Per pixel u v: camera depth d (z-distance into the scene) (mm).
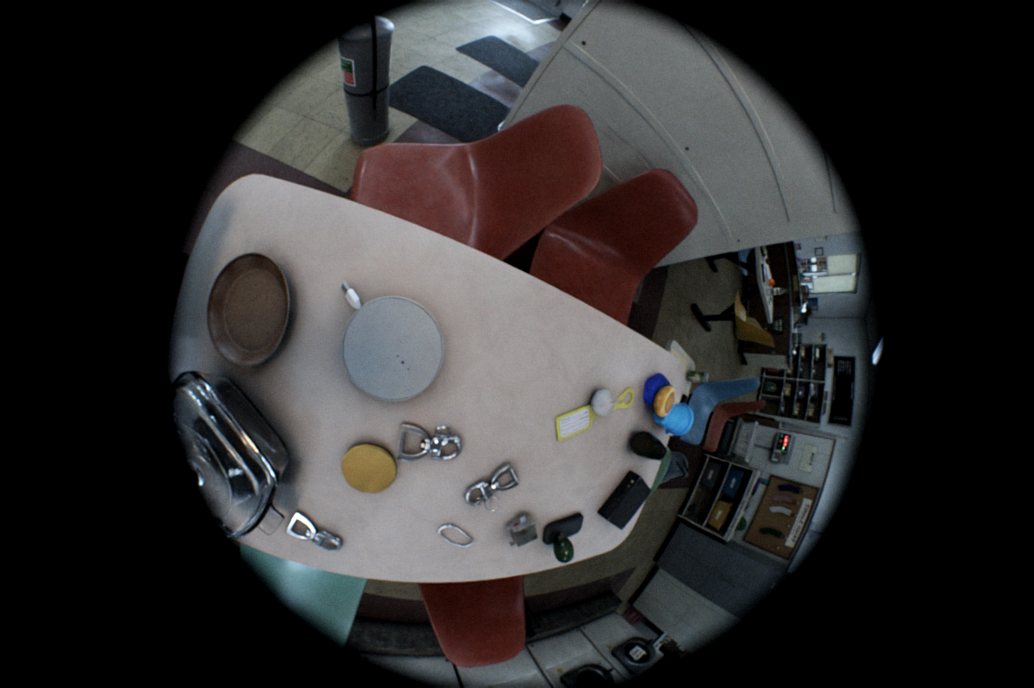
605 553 1631
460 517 320
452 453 313
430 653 663
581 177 363
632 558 1892
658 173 466
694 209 532
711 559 1563
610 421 457
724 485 1990
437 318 305
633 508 472
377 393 247
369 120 626
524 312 363
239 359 167
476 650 291
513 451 360
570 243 749
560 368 395
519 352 361
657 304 1701
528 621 1071
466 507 325
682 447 2065
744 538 1539
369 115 599
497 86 1045
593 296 818
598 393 408
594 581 1623
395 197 508
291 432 212
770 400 3979
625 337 467
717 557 1522
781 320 2325
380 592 792
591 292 816
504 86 1066
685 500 2297
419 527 289
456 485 319
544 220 424
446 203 585
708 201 534
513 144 471
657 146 468
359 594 314
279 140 538
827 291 2620
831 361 2597
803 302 2013
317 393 233
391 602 810
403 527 278
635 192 539
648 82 308
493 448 345
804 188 275
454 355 317
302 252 216
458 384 320
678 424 486
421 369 271
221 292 150
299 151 612
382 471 258
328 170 708
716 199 510
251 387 185
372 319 243
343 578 339
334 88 606
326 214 226
